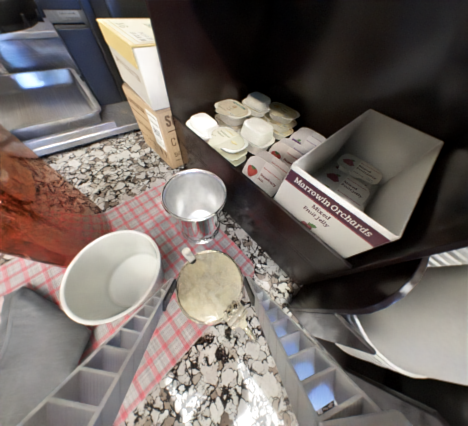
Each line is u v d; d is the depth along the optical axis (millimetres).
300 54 211
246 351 163
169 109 214
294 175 121
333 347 168
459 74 136
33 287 175
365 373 159
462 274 89
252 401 145
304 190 121
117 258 181
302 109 246
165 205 151
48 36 361
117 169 280
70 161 280
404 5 137
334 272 136
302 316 163
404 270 88
